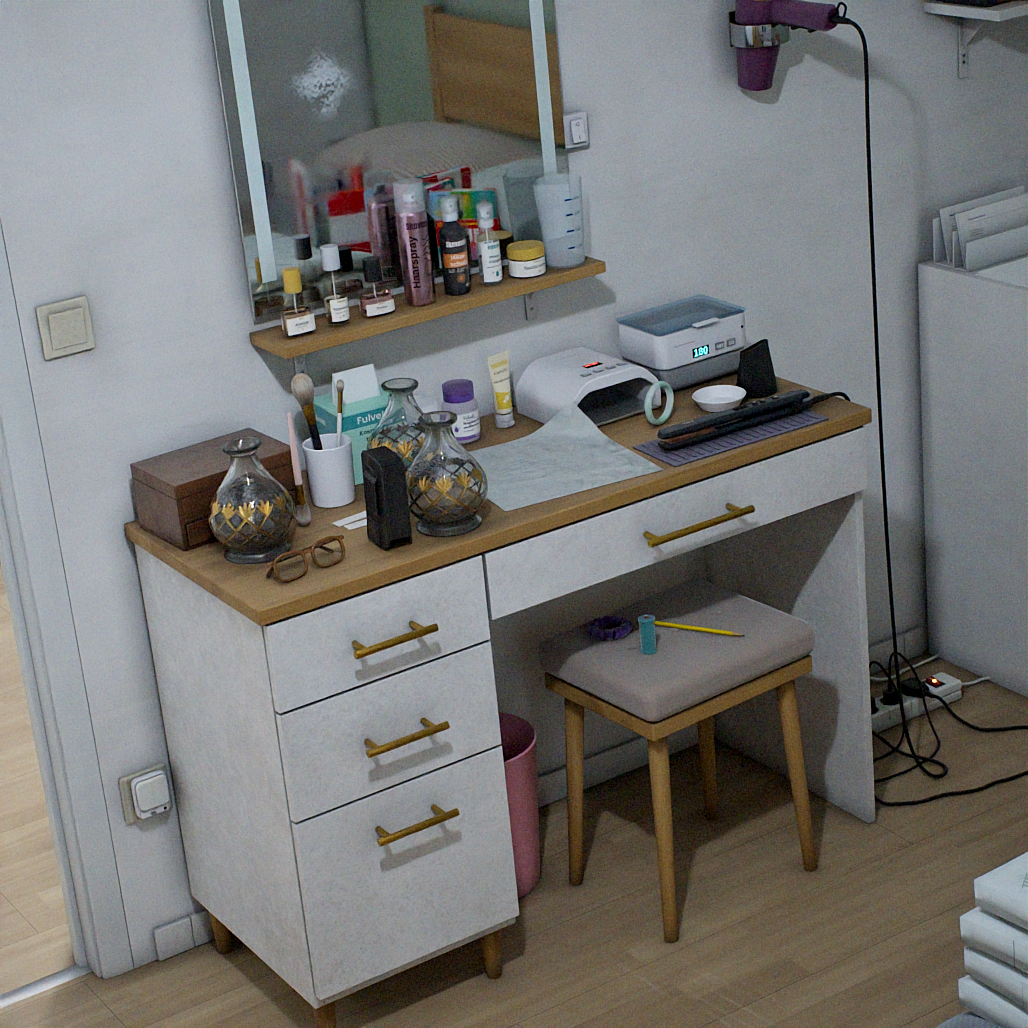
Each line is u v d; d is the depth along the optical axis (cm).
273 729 331.6
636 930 378.6
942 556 451.5
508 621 405.5
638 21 386.7
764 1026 350.7
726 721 433.3
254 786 344.3
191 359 358.2
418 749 343.4
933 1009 350.9
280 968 356.3
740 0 388.6
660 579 422.0
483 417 388.4
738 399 378.6
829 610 395.6
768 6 386.9
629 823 411.2
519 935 380.5
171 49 342.9
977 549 442.1
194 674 352.8
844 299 428.1
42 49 332.4
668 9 389.3
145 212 347.5
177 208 350.2
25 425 346.2
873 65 416.8
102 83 338.6
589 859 400.9
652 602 386.6
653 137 394.7
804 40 406.8
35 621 357.3
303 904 341.2
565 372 380.2
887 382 439.7
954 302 428.2
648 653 367.9
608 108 388.0
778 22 386.9
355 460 362.7
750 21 388.8
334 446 359.0
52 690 361.3
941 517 448.5
